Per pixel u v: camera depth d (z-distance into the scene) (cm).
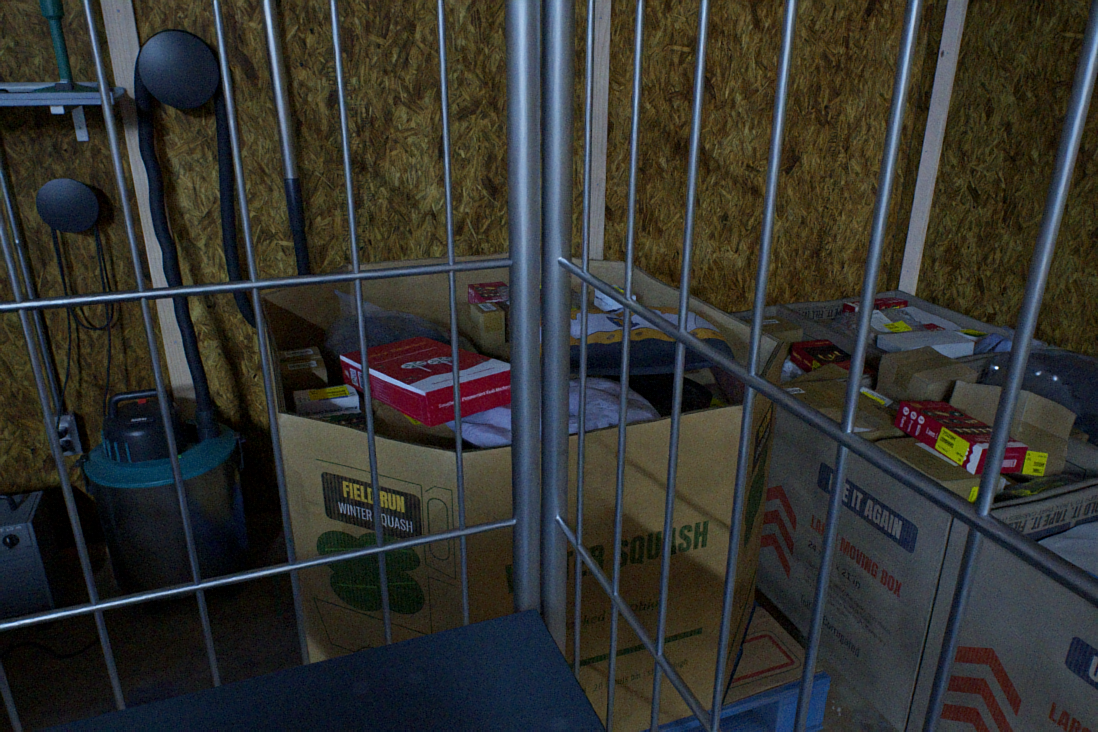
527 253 52.4
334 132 213.6
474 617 129.8
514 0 46.8
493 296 221.6
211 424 202.7
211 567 202.8
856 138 275.2
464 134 226.3
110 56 189.8
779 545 204.7
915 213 283.8
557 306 54.6
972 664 151.2
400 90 216.0
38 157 191.6
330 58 207.0
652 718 48.9
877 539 170.8
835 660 189.5
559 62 48.8
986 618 146.6
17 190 192.4
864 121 273.9
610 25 228.8
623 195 250.8
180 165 203.1
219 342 221.8
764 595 214.2
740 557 151.9
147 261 208.1
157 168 193.7
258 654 193.0
